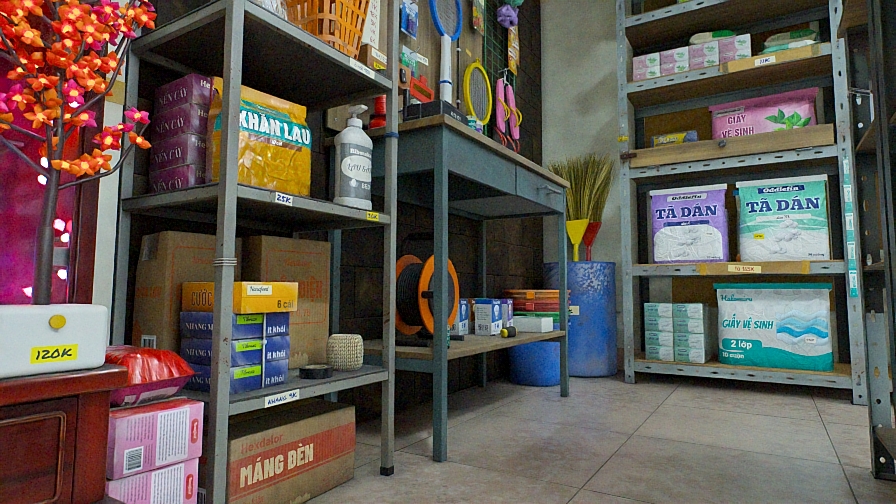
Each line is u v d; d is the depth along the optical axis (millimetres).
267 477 859
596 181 2528
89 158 569
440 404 1165
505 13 2287
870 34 909
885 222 865
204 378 831
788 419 1557
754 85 2261
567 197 2542
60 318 518
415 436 1361
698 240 2094
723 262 2010
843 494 980
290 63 1049
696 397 1877
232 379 811
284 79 1128
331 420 998
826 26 2192
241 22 808
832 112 2159
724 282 2327
